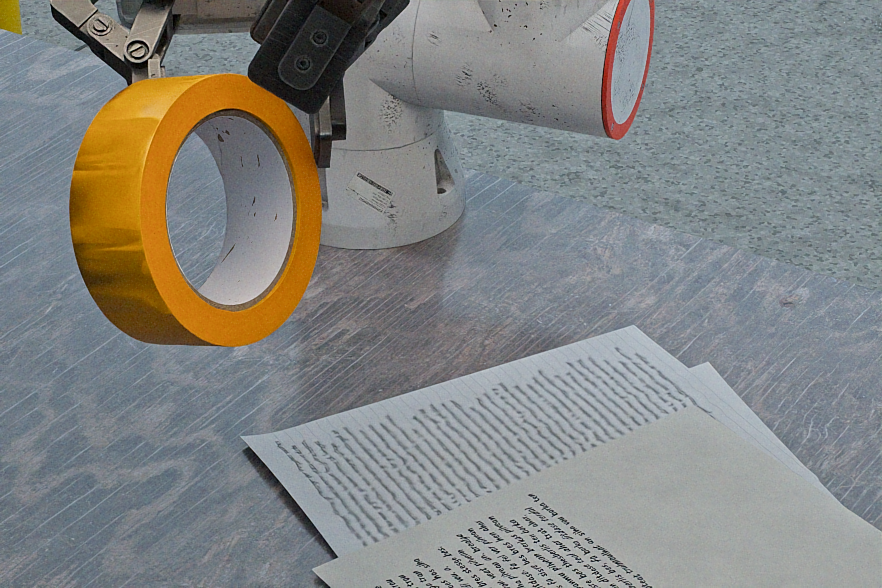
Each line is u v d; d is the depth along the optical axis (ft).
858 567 4.314
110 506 4.474
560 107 5.039
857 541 4.383
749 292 5.201
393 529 4.408
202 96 2.928
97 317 5.089
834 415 4.766
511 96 5.067
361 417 4.745
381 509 4.464
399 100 5.241
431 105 5.219
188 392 4.828
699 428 4.712
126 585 4.258
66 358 4.941
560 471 4.574
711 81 12.332
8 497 4.497
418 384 4.860
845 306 5.150
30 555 4.336
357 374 4.893
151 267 2.854
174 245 5.373
